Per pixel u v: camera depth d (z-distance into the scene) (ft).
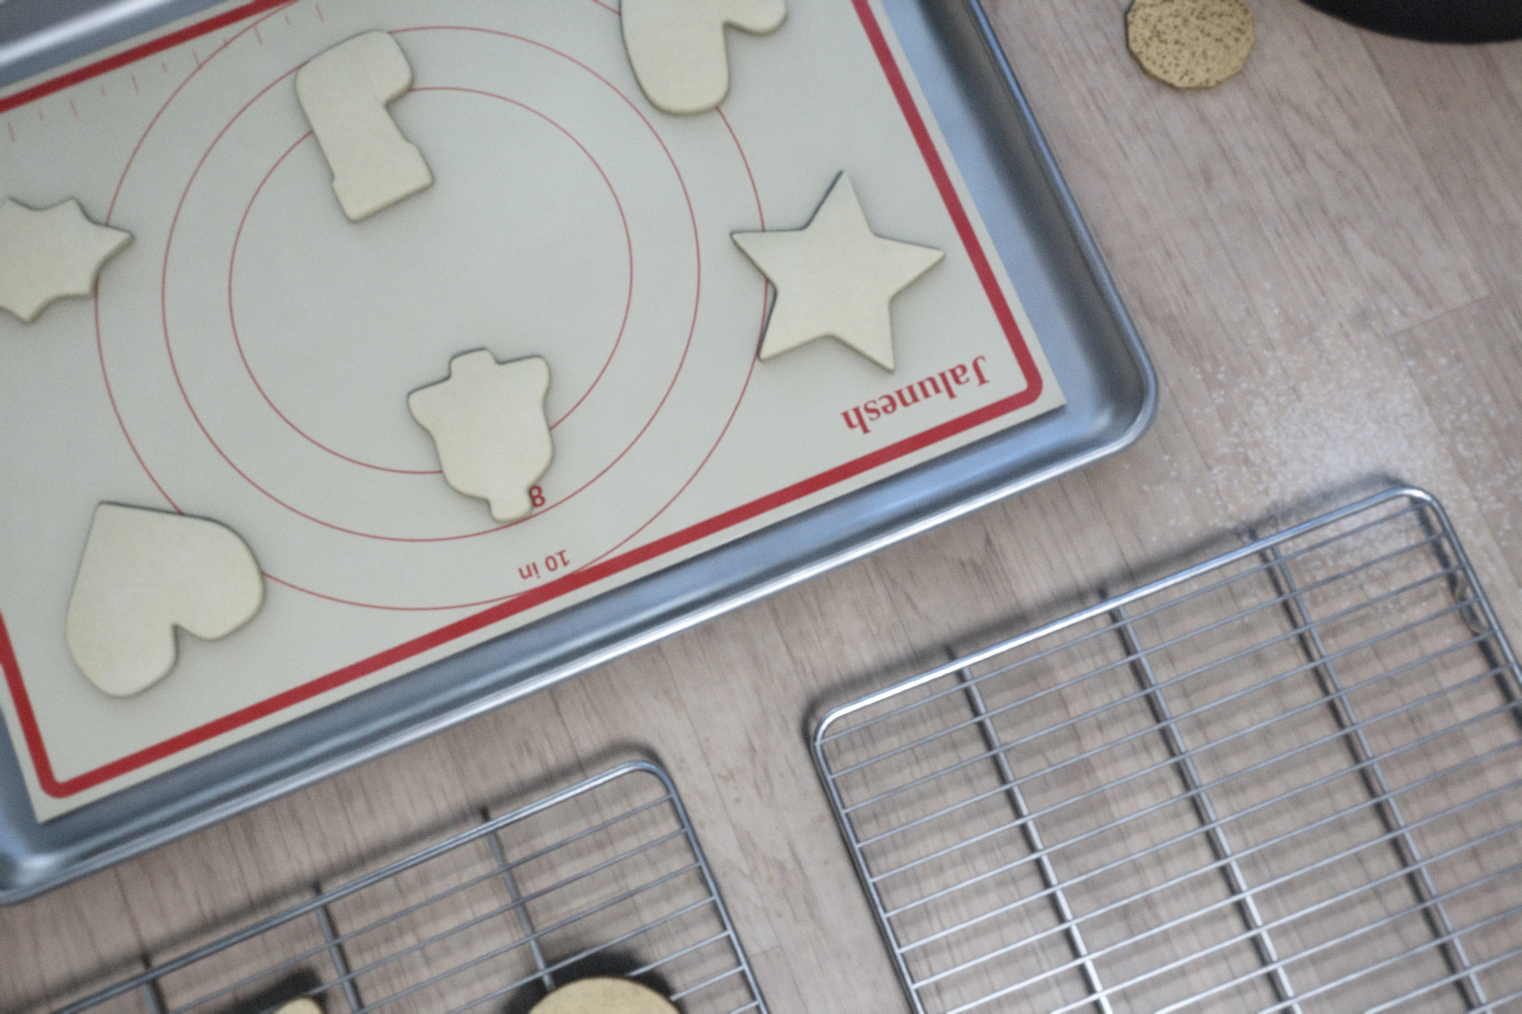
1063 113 2.121
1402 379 2.044
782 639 2.004
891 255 2.053
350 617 2.006
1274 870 1.938
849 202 2.067
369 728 1.988
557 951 1.943
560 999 1.847
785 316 2.042
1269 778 1.958
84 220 2.091
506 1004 1.933
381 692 2.002
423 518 2.027
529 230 2.093
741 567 2.017
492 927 1.950
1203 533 2.015
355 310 2.079
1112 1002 1.915
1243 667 1.983
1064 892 1.940
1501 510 2.010
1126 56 2.134
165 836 1.900
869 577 2.016
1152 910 1.933
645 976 1.935
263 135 2.127
